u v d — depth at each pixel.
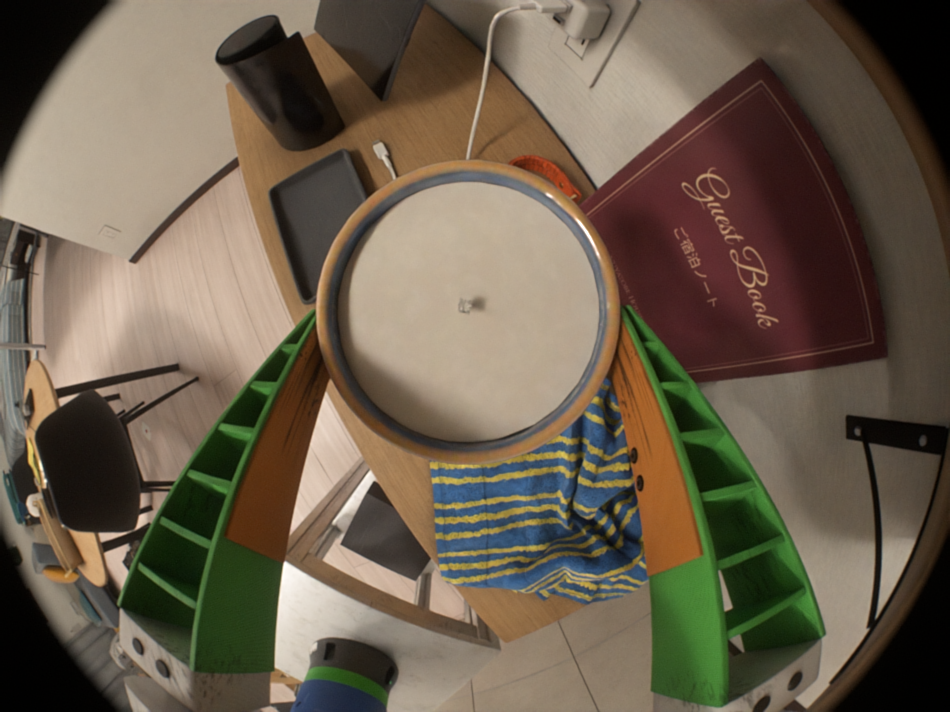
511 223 0.091
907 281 0.054
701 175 0.164
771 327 0.165
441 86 0.317
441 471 0.304
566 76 0.255
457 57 0.319
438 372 0.093
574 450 0.299
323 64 0.307
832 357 0.122
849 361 0.109
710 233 0.181
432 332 0.092
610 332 0.085
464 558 0.295
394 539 0.841
